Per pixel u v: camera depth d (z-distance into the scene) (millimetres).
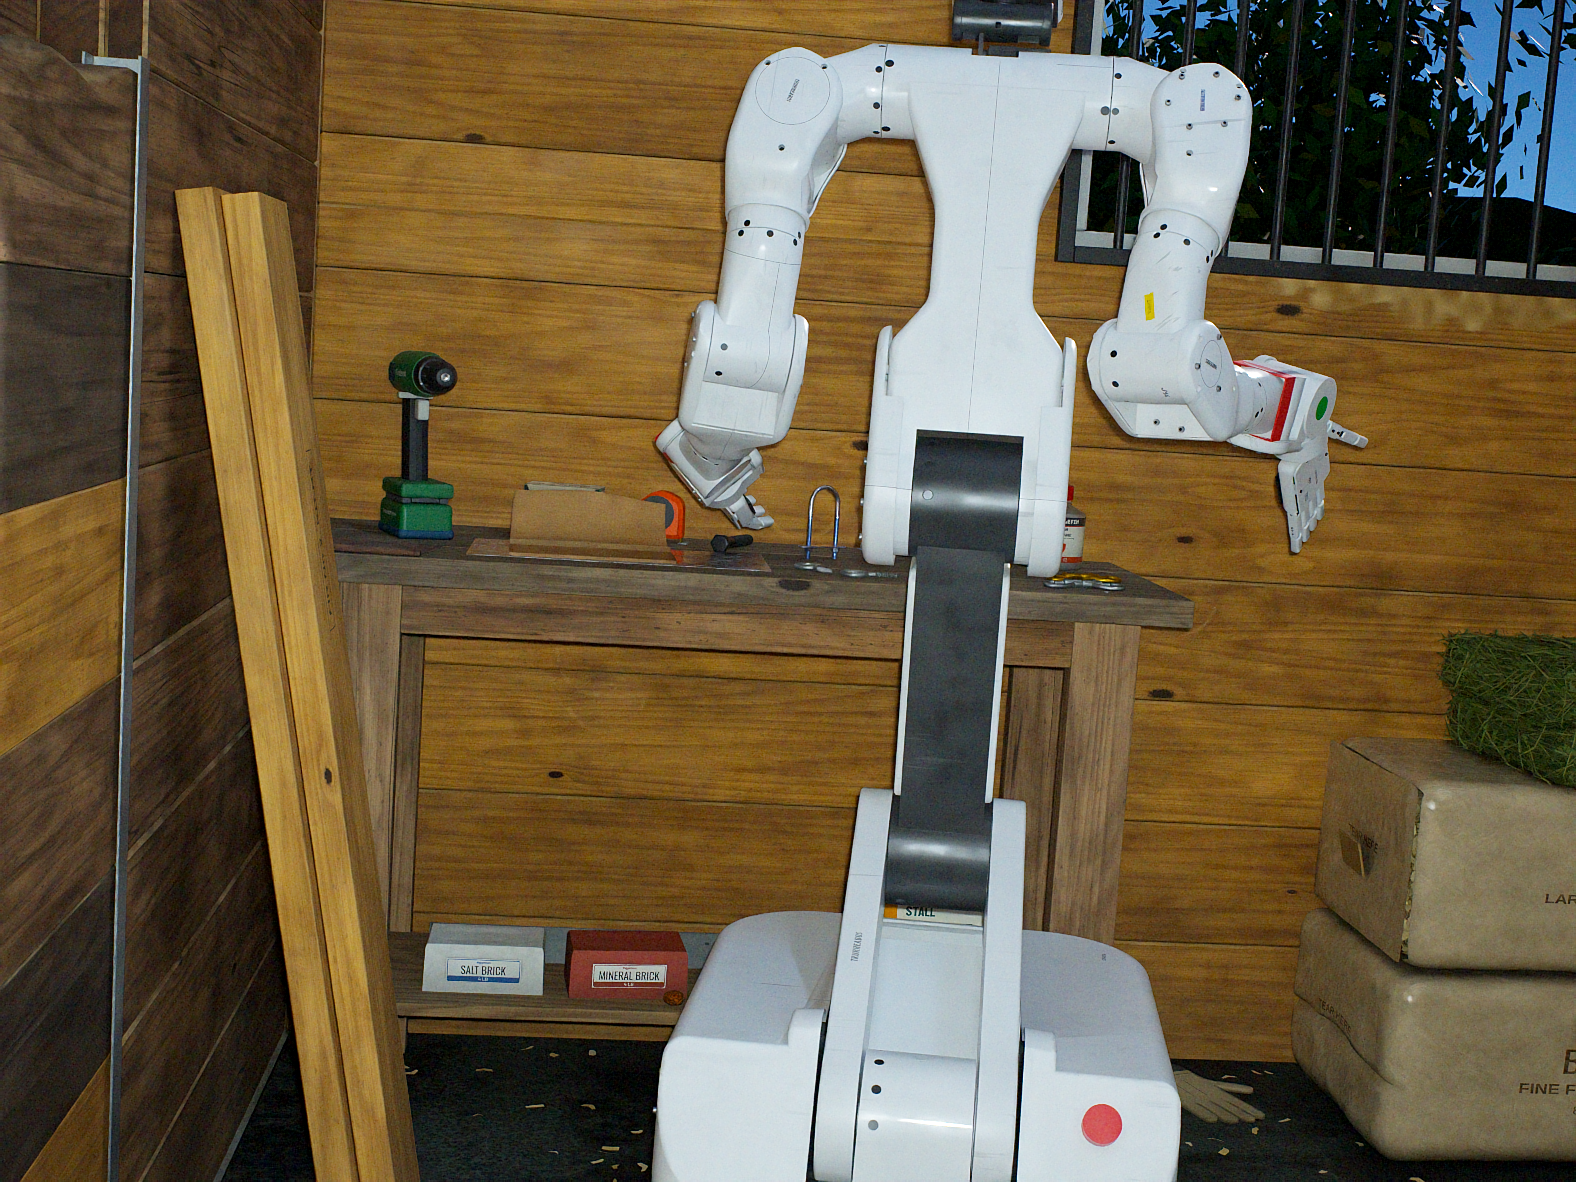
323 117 2973
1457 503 3196
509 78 2989
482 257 3017
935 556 2271
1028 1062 2046
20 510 1574
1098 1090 2032
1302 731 3219
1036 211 2250
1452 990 2840
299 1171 2604
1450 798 2814
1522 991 2851
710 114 3021
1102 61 2259
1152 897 3231
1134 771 3203
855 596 2622
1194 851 3228
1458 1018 2837
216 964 2504
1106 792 2714
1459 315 3158
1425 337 3158
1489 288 3109
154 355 1979
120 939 1960
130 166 1859
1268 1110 3050
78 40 1874
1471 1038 2844
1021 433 2247
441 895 3130
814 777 3159
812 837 3170
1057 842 2717
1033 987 2310
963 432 2257
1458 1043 2843
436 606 2605
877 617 2657
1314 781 3231
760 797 3155
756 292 2248
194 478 2209
